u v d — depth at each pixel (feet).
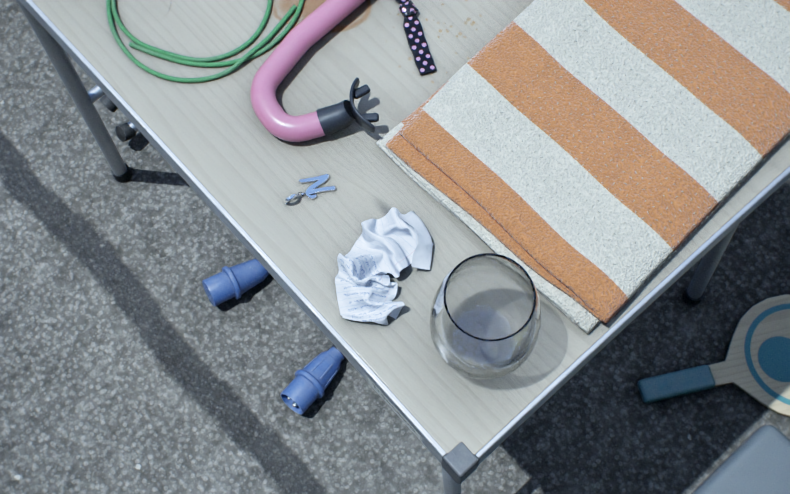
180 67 3.372
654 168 3.150
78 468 5.247
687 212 3.111
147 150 5.835
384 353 3.039
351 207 3.198
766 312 5.426
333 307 3.089
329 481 5.200
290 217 3.190
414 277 3.117
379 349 3.043
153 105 3.327
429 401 2.989
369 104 3.317
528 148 3.183
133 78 3.361
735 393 5.319
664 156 3.163
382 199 3.205
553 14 3.329
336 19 3.360
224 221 3.267
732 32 3.305
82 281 5.579
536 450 5.235
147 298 5.541
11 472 5.248
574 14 3.329
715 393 5.321
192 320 5.495
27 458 5.269
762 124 3.197
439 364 3.025
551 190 3.134
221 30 3.417
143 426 5.310
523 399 2.987
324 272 3.127
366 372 3.028
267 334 5.462
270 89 3.266
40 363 5.432
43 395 5.375
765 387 5.292
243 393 5.358
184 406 5.341
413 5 3.406
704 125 3.194
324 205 3.201
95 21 3.433
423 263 3.098
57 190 5.761
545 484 5.179
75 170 5.800
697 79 3.252
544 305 3.081
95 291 5.559
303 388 5.194
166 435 5.293
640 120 3.208
